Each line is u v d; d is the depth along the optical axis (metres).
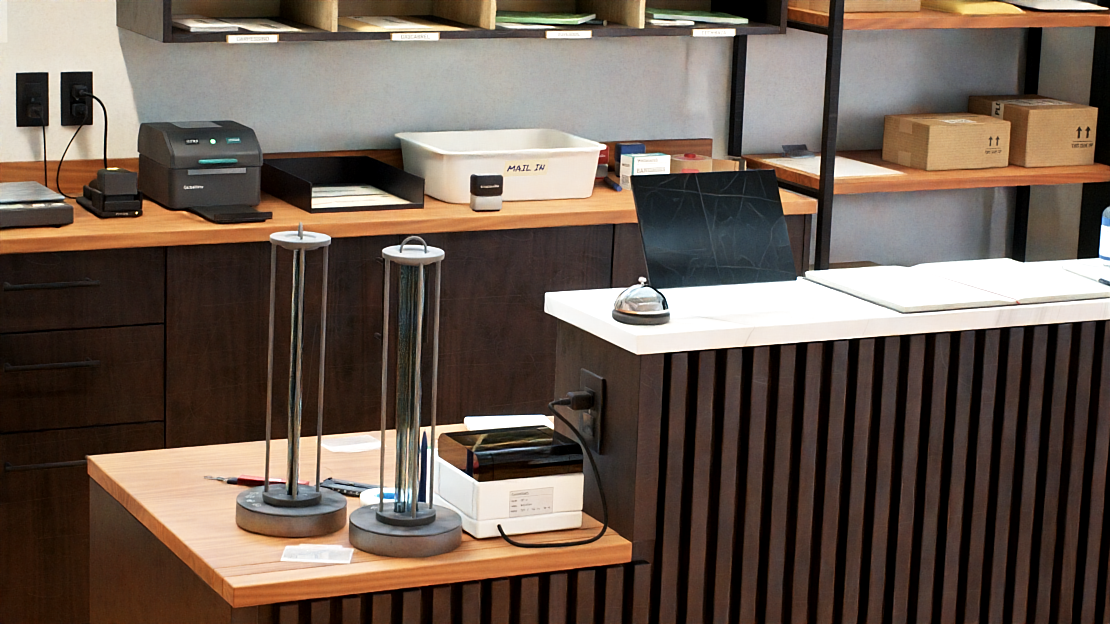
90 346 5.070
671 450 3.685
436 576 3.555
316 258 5.244
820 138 6.292
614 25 5.677
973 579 3.975
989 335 3.893
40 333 5.020
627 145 5.928
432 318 5.388
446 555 3.593
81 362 5.022
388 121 5.777
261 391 5.250
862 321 3.765
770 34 5.787
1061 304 3.921
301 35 5.294
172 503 3.794
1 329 4.983
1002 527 3.979
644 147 5.945
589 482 3.799
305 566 3.521
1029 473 3.981
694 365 3.688
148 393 5.143
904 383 3.852
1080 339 3.974
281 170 5.468
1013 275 4.075
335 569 3.512
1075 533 4.046
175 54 5.527
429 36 5.418
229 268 5.165
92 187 5.318
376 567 3.528
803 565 3.828
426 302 5.322
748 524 3.769
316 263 5.247
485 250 5.410
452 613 3.606
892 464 3.889
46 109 5.419
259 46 5.607
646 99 6.056
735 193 3.853
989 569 3.994
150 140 5.380
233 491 3.867
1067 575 4.056
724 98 6.149
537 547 3.637
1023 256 6.578
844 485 3.852
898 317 3.792
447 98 5.830
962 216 6.527
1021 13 6.001
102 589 4.001
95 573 4.032
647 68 6.041
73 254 5.016
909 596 3.955
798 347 3.771
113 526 3.925
